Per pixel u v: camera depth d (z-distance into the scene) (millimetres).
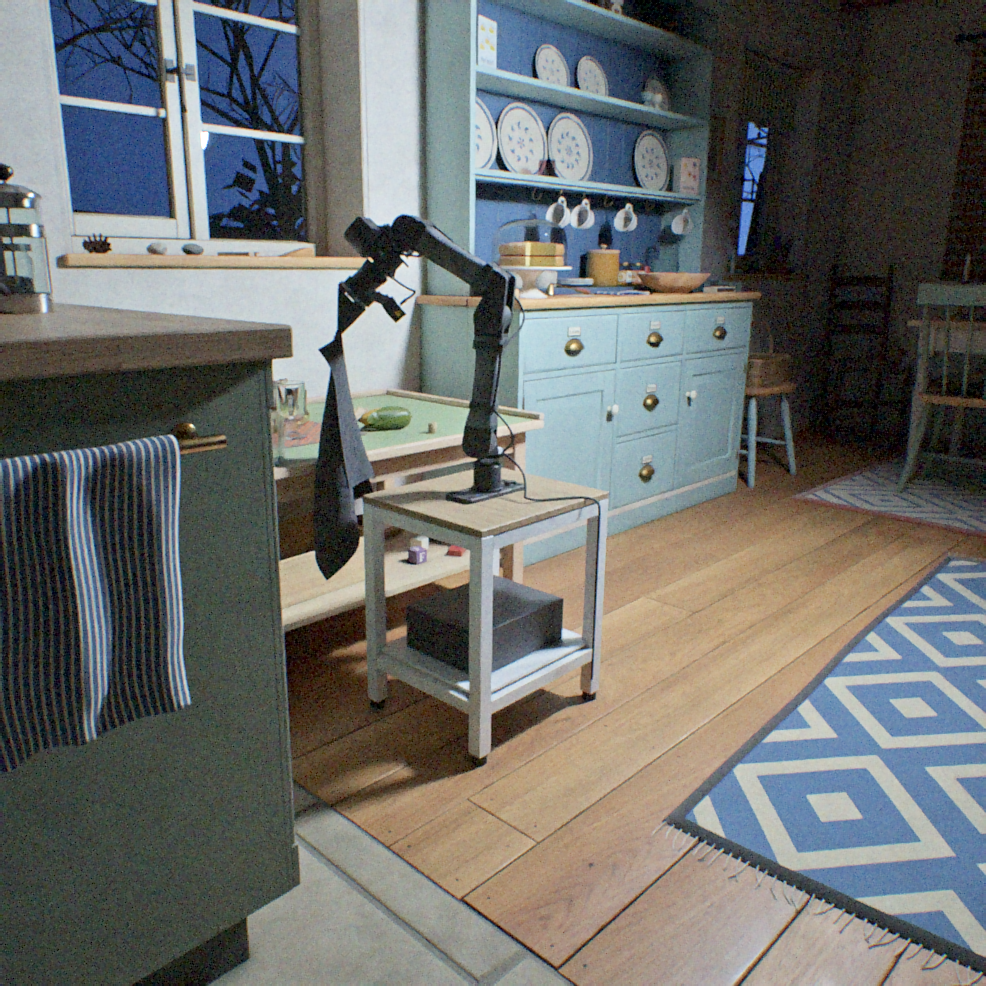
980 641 2302
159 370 923
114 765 972
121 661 895
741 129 4583
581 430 2935
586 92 3003
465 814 1566
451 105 2681
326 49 2658
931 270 4938
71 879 960
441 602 1896
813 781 1667
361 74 2574
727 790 1637
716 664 2168
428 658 1851
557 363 2770
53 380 847
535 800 1609
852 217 5189
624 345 3020
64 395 857
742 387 3712
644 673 2116
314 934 1282
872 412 5196
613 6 3141
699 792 1630
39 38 1945
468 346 2777
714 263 4233
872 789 1643
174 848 1051
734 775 1684
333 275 2634
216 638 1038
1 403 817
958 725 1877
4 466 770
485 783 1660
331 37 2631
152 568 889
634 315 3032
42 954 952
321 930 1290
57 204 2036
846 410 5407
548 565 2873
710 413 3557
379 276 1754
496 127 2992
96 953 1000
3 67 1905
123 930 1021
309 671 2109
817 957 1248
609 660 2184
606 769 1710
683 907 1343
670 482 3424
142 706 920
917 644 2282
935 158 4821
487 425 1770
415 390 2967
